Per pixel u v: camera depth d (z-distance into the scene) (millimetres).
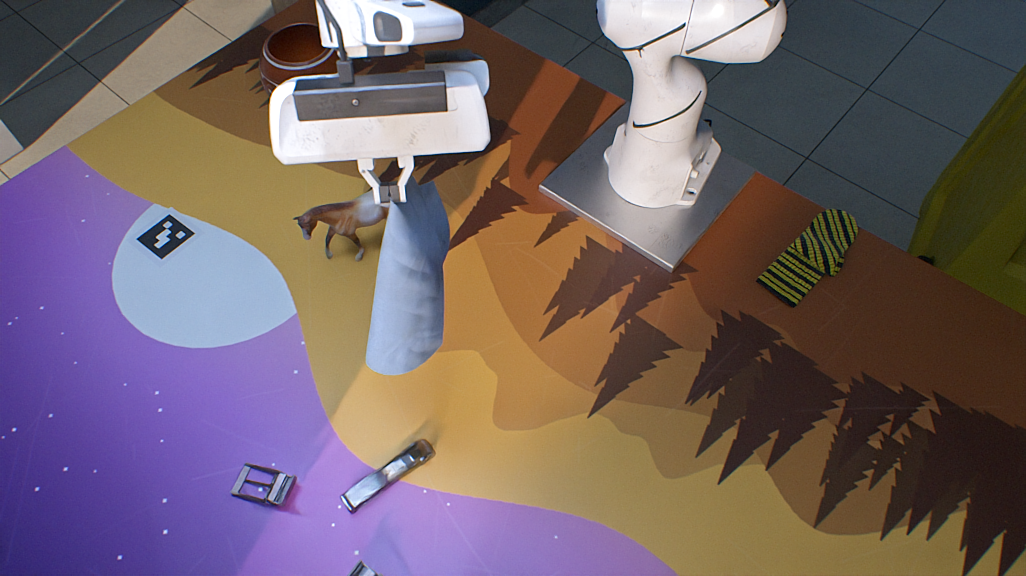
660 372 1073
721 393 1055
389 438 1014
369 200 1095
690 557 927
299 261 1181
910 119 2481
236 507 959
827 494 974
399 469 977
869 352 1094
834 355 1091
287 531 942
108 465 990
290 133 645
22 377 1063
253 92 1403
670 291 1153
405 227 717
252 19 2760
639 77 1043
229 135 1338
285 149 650
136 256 1185
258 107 1380
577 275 1169
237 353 1087
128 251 1190
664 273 1172
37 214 1232
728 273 1173
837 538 942
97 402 1041
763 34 934
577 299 1144
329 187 1270
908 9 2818
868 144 2414
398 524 948
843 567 922
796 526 950
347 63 573
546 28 2740
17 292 1145
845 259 1190
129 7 2796
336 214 1074
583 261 1185
